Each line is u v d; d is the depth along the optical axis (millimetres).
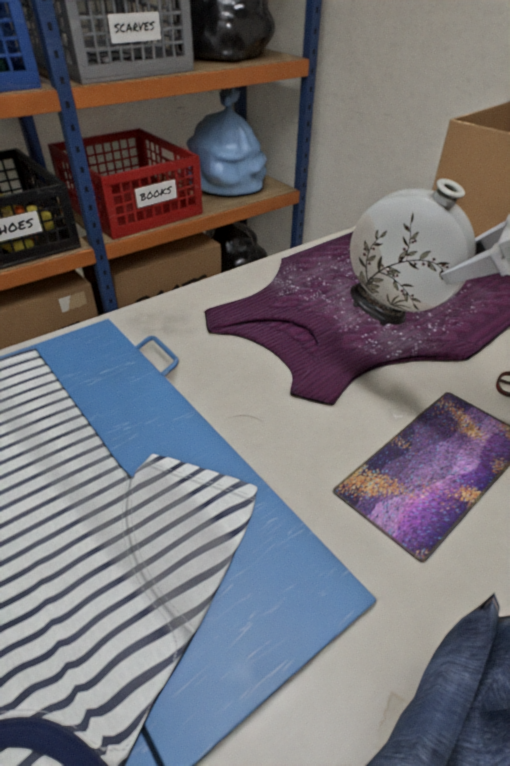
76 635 454
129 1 1630
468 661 358
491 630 380
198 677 434
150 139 1873
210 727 407
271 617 472
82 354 765
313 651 451
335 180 1964
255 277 971
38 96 1297
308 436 659
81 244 1625
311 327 821
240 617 472
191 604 476
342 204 1984
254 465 621
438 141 1566
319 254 1014
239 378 744
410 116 1608
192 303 897
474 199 1048
